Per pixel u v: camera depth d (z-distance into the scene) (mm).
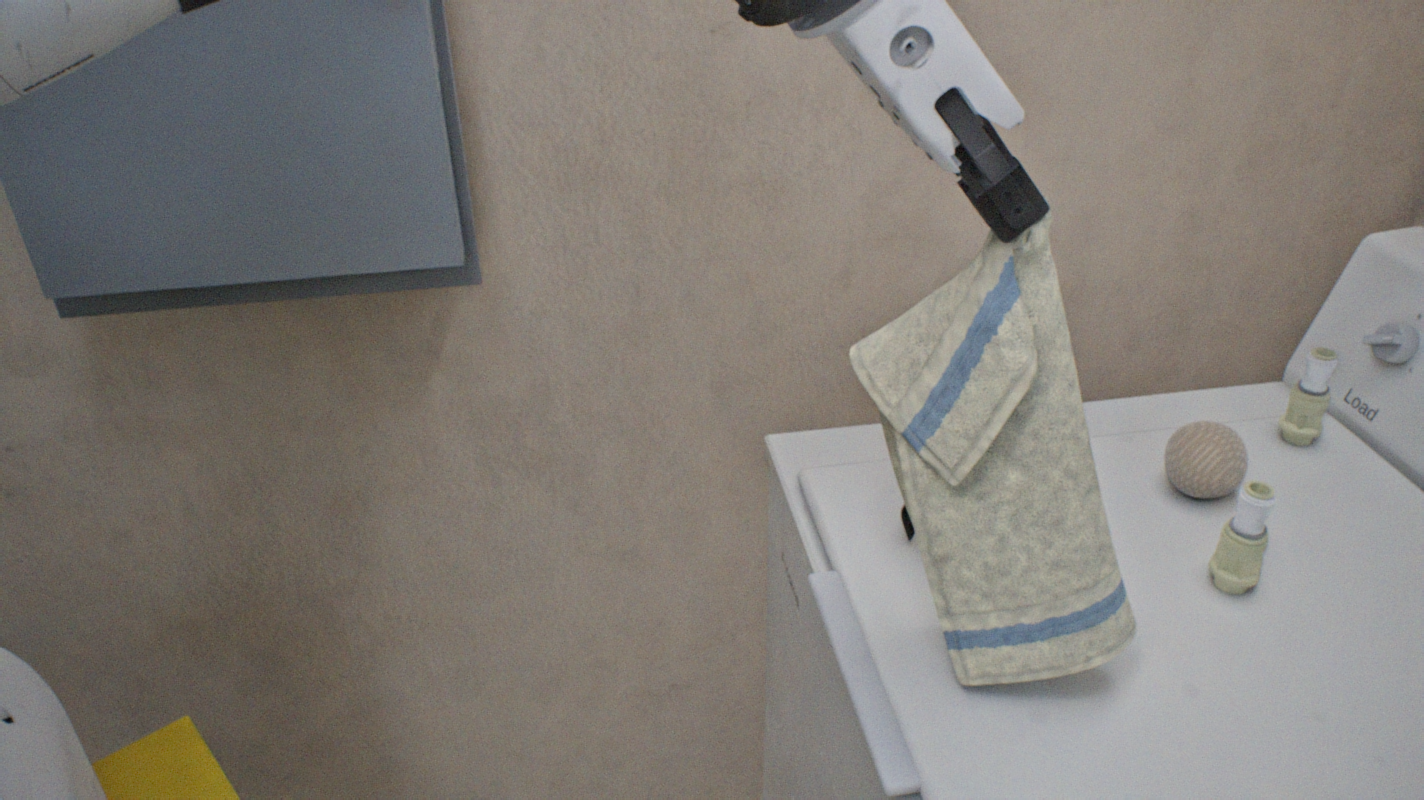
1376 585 878
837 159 1136
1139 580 886
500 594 1361
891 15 500
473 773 1519
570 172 1094
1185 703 775
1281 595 869
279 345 1137
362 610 1337
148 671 1329
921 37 516
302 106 900
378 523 1275
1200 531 938
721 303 1201
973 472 684
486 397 1212
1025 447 670
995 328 619
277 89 890
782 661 1146
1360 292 1099
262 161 918
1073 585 713
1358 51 1174
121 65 860
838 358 1265
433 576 1329
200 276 960
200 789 858
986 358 629
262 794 1470
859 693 791
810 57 1075
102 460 1171
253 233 948
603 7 1017
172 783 863
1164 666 805
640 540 1355
